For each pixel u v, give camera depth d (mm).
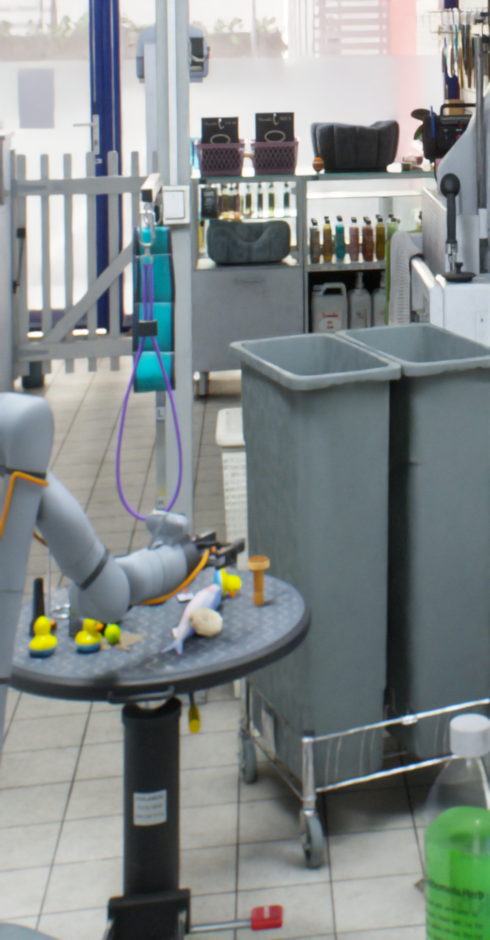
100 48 10326
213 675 2957
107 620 2861
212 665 2969
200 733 4532
